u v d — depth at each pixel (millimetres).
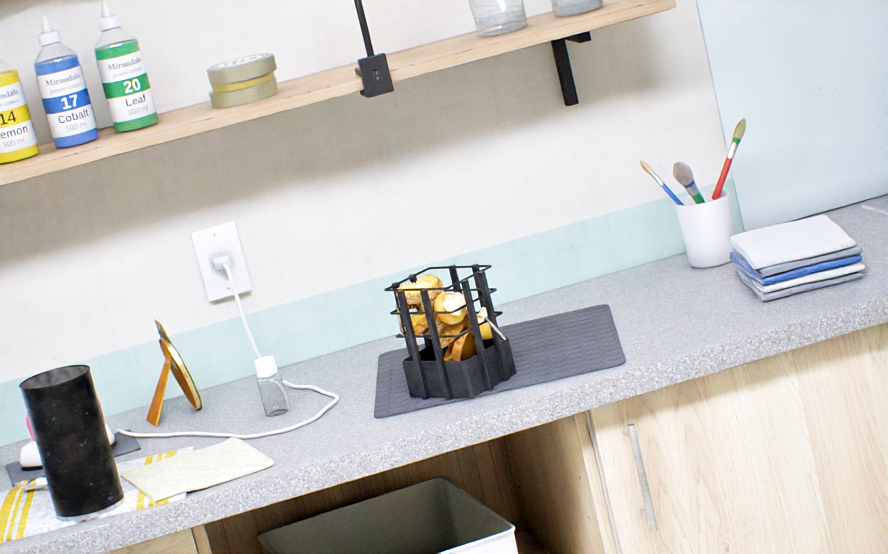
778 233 3926
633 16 3919
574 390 3572
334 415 3714
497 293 4158
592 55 4130
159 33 3947
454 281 3722
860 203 4273
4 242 3942
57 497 3469
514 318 4040
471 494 4180
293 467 3497
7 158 3784
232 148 4007
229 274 3955
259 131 4013
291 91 3858
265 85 3847
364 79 3817
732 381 3674
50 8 3898
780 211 4247
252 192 4027
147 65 3950
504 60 4094
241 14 3974
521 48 3883
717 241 4057
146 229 3994
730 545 3717
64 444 3437
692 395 3662
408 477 4147
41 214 3949
